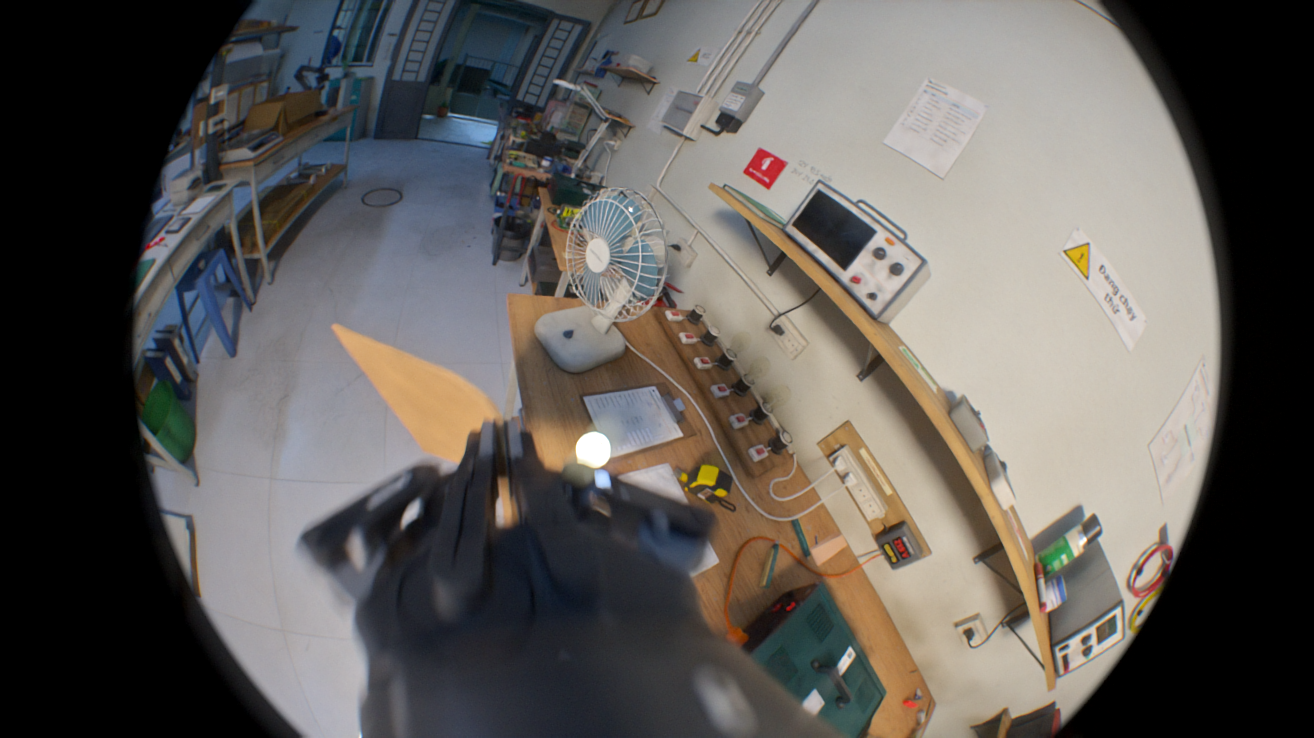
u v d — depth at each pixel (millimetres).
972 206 458
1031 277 360
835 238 555
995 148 370
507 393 939
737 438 744
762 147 940
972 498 442
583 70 2245
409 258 1513
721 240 1102
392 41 1425
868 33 541
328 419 700
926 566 488
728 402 830
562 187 1394
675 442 680
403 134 2509
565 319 734
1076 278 259
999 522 230
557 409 587
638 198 1559
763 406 810
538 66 2823
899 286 459
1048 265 319
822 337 805
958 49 338
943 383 542
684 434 707
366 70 1480
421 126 3167
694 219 1216
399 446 870
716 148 1114
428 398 190
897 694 295
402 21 1284
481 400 133
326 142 1617
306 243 985
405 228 1652
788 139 856
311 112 564
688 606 53
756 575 509
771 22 824
